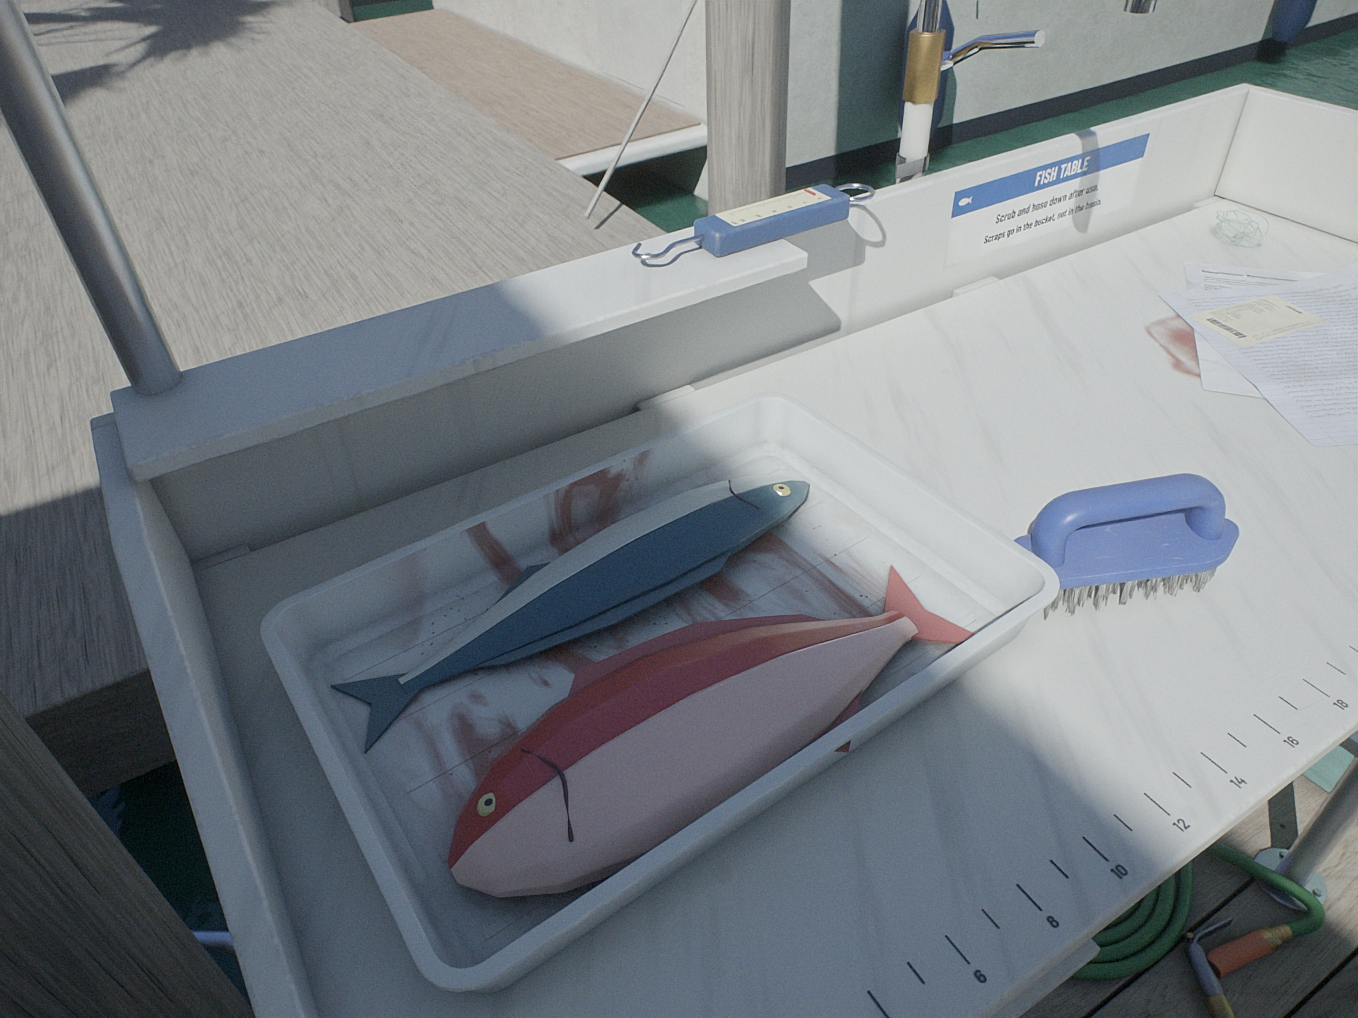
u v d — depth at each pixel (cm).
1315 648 60.7
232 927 43.0
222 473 68.9
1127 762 54.5
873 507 71.5
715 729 51.0
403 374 63.6
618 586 63.3
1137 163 107.0
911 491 67.8
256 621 66.0
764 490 70.8
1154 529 64.8
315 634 61.9
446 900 49.0
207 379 64.0
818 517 72.0
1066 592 63.5
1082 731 56.3
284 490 72.3
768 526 69.2
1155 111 105.4
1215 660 60.2
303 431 70.5
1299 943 133.8
